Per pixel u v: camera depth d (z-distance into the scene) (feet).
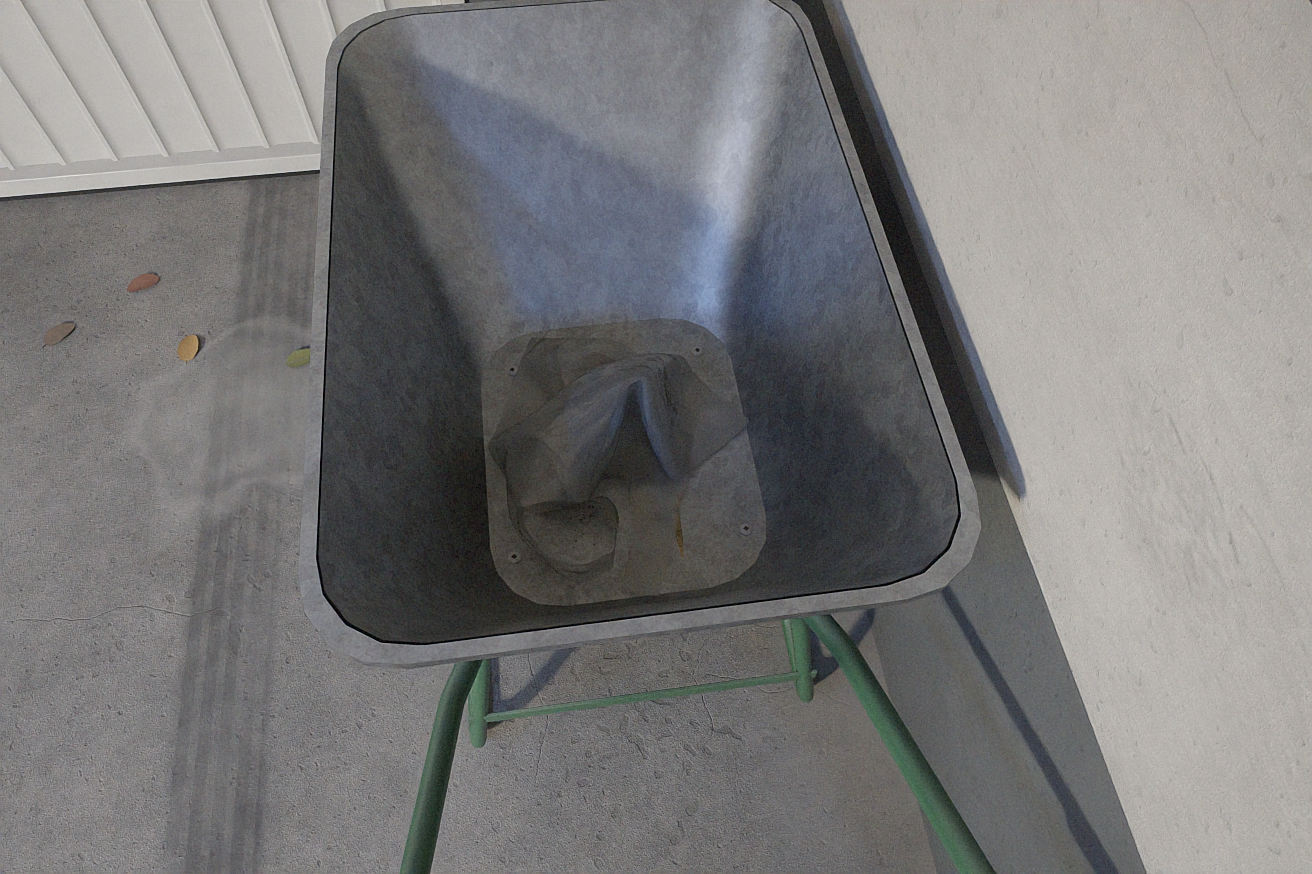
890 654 4.464
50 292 5.739
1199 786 2.234
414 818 2.906
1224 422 2.008
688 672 4.593
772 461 3.862
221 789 4.289
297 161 6.130
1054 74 2.510
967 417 3.299
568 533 3.774
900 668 4.340
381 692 4.524
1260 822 2.037
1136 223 2.232
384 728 4.438
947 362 3.417
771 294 3.974
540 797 4.290
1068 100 2.458
